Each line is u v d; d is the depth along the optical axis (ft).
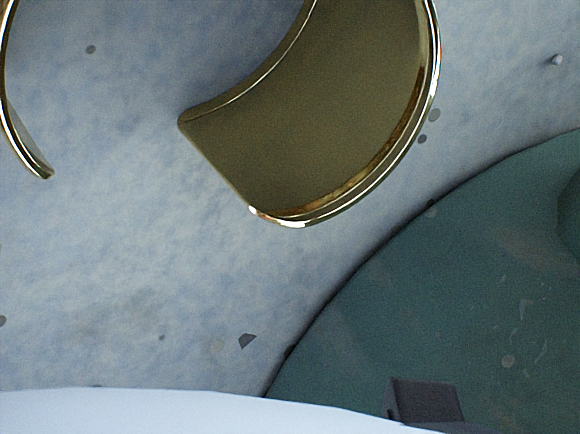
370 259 0.890
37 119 0.730
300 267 0.878
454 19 0.831
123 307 0.825
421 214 0.892
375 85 0.716
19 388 0.819
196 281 0.842
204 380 0.889
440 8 0.822
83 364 0.833
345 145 0.716
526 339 0.810
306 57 0.759
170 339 0.857
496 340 0.819
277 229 0.852
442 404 0.307
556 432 0.773
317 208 0.697
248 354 0.896
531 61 0.880
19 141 0.611
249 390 0.914
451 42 0.840
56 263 0.785
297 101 0.750
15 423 0.195
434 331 0.841
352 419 0.209
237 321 0.876
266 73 0.775
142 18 0.728
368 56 0.723
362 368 0.859
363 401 0.852
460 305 0.842
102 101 0.743
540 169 0.890
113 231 0.792
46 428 0.193
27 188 0.749
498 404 0.797
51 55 0.714
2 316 0.786
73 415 0.197
